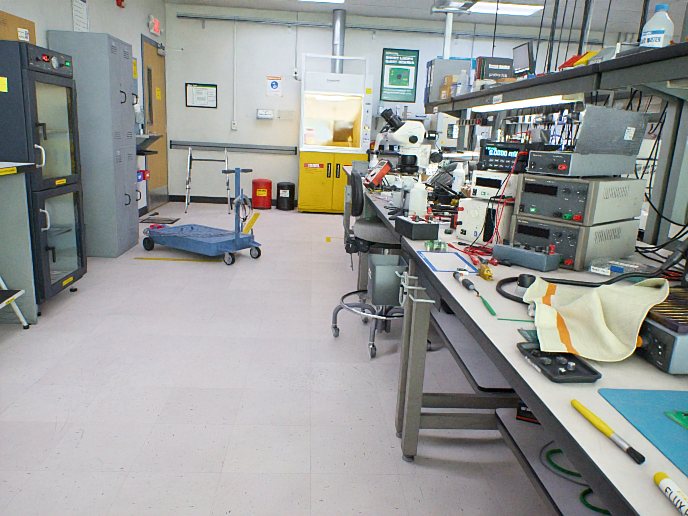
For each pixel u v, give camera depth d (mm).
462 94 3280
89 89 4243
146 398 2277
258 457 1910
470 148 4455
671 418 673
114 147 4399
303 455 1935
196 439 2000
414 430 1895
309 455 1937
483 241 1721
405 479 1830
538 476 1555
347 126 7828
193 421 2120
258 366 2637
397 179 2214
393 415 2243
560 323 1003
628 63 1554
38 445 1914
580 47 2583
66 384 2361
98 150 4356
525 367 811
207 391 2364
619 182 1481
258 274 4287
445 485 1809
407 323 1960
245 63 7614
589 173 1499
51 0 4205
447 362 2798
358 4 6888
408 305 1944
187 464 1850
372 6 6959
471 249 1587
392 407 2308
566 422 657
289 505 1674
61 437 1969
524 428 1811
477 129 8004
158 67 7118
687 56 1326
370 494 1745
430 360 2812
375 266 1614
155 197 7194
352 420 2187
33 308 2996
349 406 2298
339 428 2123
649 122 2165
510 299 1149
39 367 2508
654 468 572
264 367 2629
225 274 4238
